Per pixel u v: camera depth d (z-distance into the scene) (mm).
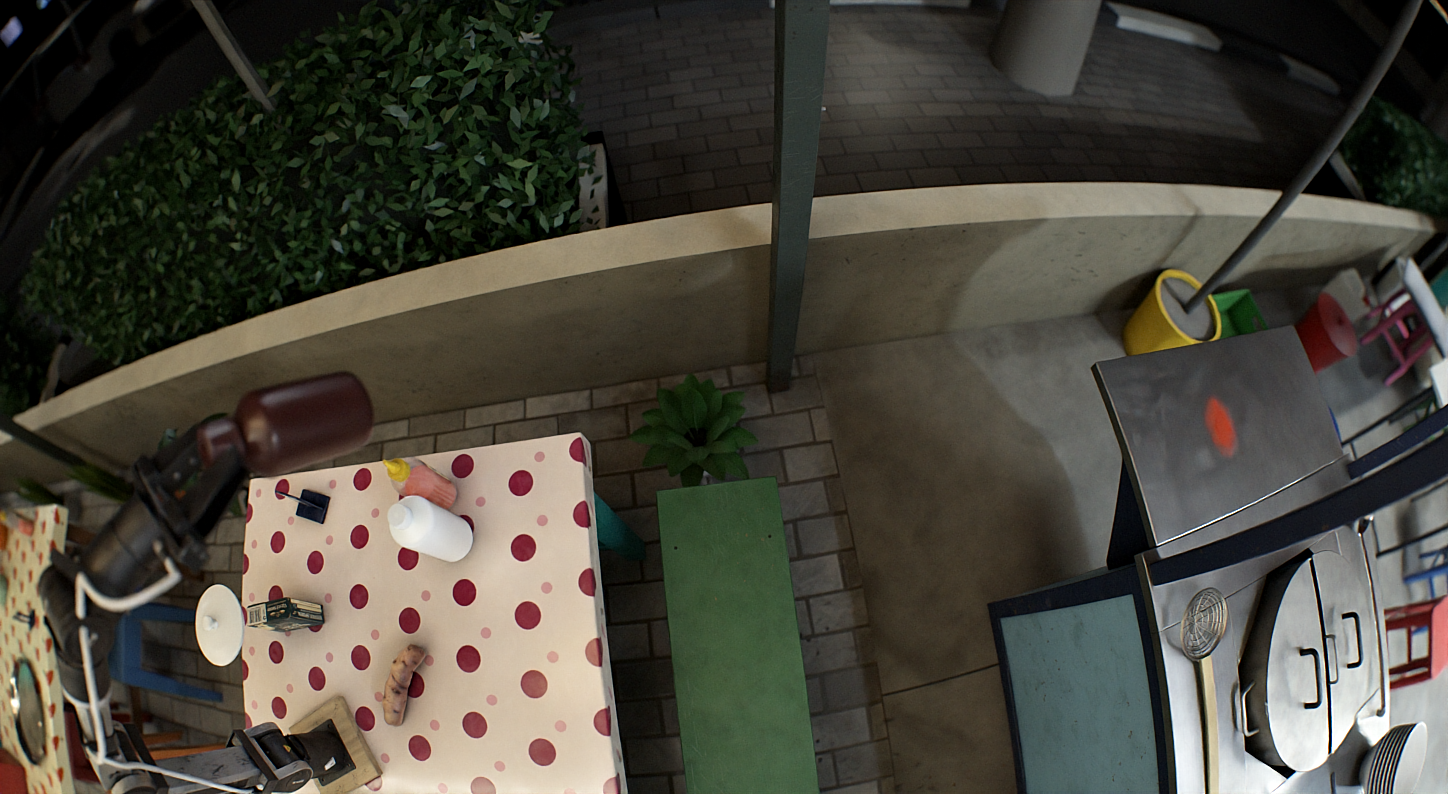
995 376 1642
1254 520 587
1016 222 1224
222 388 1356
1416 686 796
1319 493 578
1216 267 1484
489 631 745
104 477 1411
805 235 1040
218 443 350
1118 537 779
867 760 1232
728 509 1100
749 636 997
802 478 1564
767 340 1499
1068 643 817
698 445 1504
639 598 1460
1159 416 673
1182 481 630
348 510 834
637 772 1263
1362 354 1514
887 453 1572
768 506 1097
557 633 740
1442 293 1183
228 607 586
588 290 1284
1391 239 1293
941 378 1654
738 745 912
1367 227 1221
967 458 1545
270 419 383
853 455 1578
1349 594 457
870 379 1670
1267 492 599
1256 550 393
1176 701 507
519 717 691
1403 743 254
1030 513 1459
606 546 1339
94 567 245
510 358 1501
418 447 1688
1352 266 1530
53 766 545
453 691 708
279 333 1249
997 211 1227
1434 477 165
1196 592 563
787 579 1036
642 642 1411
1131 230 1273
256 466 385
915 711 1274
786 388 1655
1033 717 932
